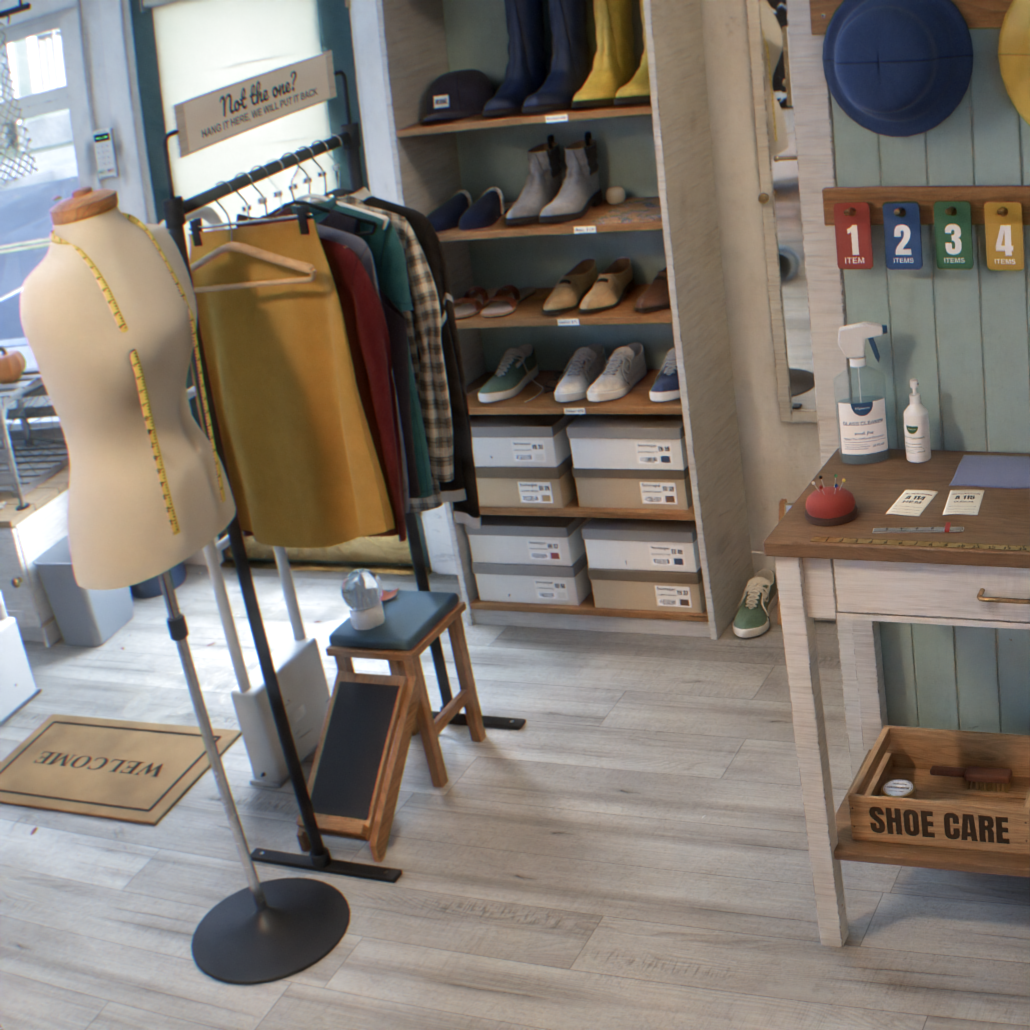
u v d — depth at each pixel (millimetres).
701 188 3973
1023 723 3367
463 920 3281
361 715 3564
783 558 2790
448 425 3454
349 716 3569
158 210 4420
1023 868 3014
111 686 4275
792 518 2846
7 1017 2954
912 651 3339
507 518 4382
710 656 4264
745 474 4463
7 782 3794
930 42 2616
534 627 4462
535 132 4066
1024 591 2739
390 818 3510
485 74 4008
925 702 3390
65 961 3135
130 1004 3014
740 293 4209
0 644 4075
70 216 2436
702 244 4017
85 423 2537
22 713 4154
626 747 3876
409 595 3757
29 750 3942
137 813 3650
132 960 3146
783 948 3182
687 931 3238
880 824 3082
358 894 3366
